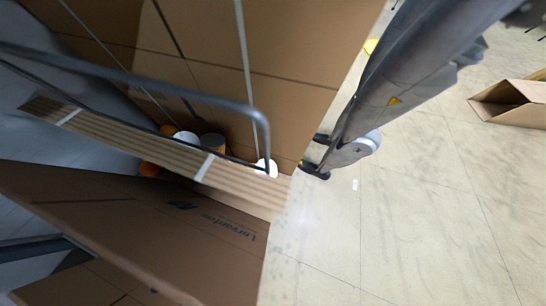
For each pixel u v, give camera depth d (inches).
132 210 7.88
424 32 5.73
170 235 6.81
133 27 8.16
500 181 25.63
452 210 23.19
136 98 16.53
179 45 8.10
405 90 7.49
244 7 5.52
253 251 8.34
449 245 20.73
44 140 13.39
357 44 5.26
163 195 12.68
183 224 8.47
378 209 23.38
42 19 10.41
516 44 52.48
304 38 5.69
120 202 8.30
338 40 5.36
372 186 25.39
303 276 19.11
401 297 17.96
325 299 17.93
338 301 17.83
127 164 21.12
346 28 5.00
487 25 4.65
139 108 20.40
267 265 19.76
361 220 22.56
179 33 7.46
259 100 9.61
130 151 6.60
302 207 23.67
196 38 7.36
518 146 29.45
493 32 58.04
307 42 5.77
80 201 6.87
